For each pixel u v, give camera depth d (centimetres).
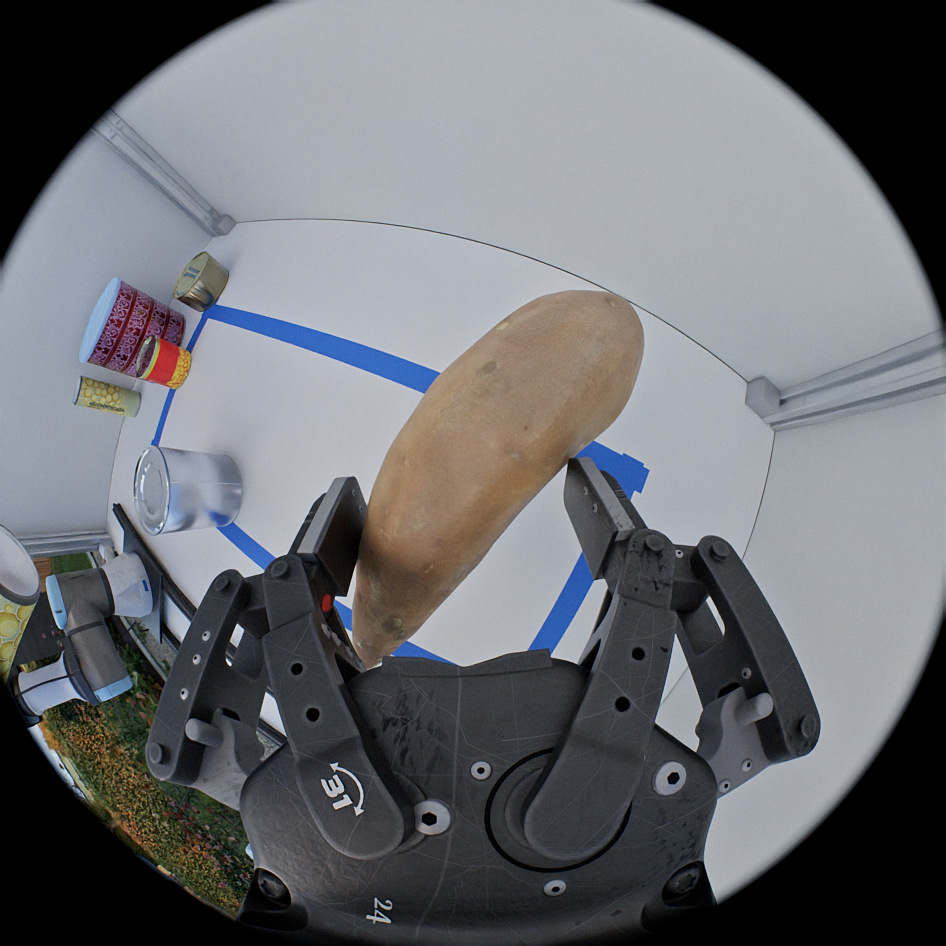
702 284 19.7
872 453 9.2
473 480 7.8
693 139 7.1
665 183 12.3
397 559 8.3
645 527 6.9
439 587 8.7
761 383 23.7
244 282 34.4
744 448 26.5
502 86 9.2
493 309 30.2
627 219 18.2
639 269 23.3
